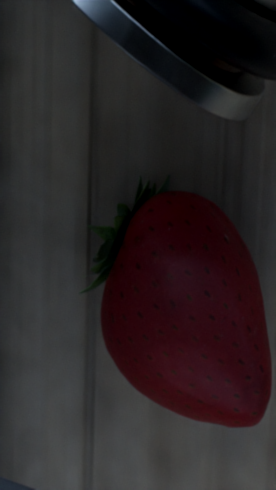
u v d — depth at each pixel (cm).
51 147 21.4
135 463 22.7
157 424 22.5
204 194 21.5
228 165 21.3
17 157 21.4
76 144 21.3
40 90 21.1
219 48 15.9
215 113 16.8
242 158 21.3
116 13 15.7
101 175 21.5
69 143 21.3
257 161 21.3
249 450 22.6
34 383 22.4
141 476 22.8
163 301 19.5
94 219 21.7
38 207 21.6
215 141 21.2
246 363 19.6
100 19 15.7
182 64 16.1
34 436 22.7
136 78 21.0
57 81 21.1
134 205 20.4
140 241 19.8
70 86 21.1
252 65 16.3
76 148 21.4
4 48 21.0
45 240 21.8
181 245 19.5
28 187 21.6
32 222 21.7
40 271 21.9
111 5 15.7
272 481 22.7
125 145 21.3
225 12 15.8
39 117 21.3
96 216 21.6
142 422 22.5
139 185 20.6
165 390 19.9
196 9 15.6
